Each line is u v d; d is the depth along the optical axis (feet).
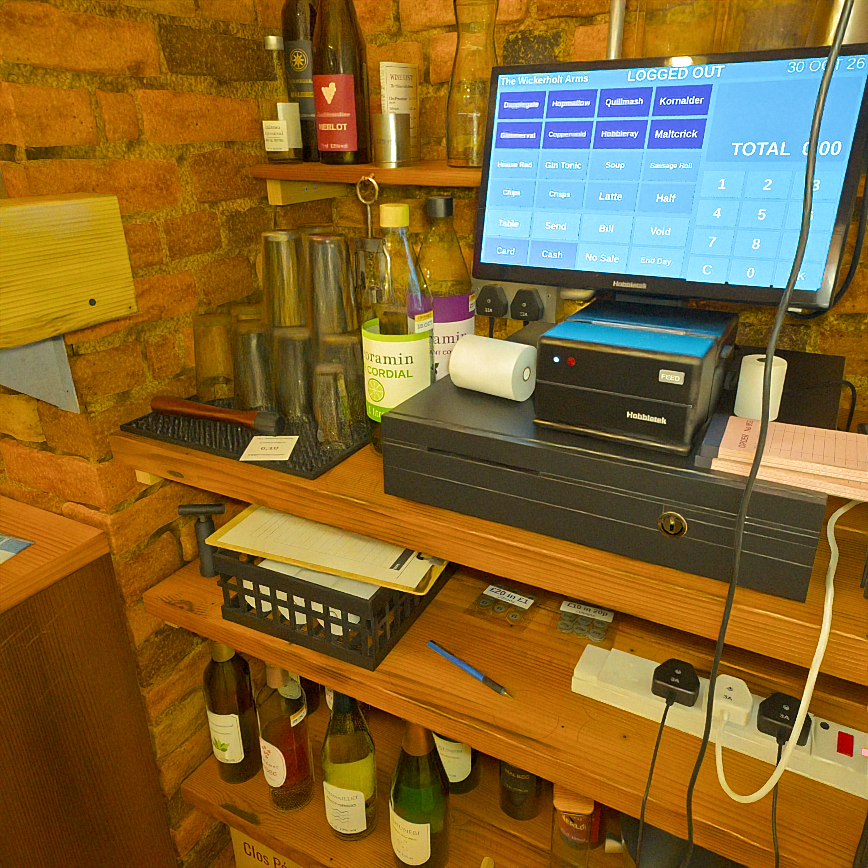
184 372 3.552
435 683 2.915
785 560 1.957
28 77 2.673
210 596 3.467
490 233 2.673
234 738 3.855
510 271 2.664
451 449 2.358
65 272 2.370
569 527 2.247
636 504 2.108
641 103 2.363
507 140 2.589
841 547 2.275
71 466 3.284
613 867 3.536
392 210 2.565
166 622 3.661
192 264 3.451
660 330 2.220
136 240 3.144
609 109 2.411
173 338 3.423
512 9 3.430
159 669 3.727
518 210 2.612
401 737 4.264
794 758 2.497
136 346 3.241
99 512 3.354
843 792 2.452
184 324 3.478
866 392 3.289
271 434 3.015
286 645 3.137
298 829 3.737
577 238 2.526
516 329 4.002
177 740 3.941
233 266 3.668
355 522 2.630
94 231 2.434
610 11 3.178
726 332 2.234
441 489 2.438
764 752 2.545
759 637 2.026
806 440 2.044
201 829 4.275
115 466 3.256
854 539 2.316
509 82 2.556
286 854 3.704
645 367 2.058
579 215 2.510
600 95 2.418
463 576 3.587
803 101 2.160
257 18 3.550
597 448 2.182
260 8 3.532
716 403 2.340
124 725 3.595
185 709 3.957
